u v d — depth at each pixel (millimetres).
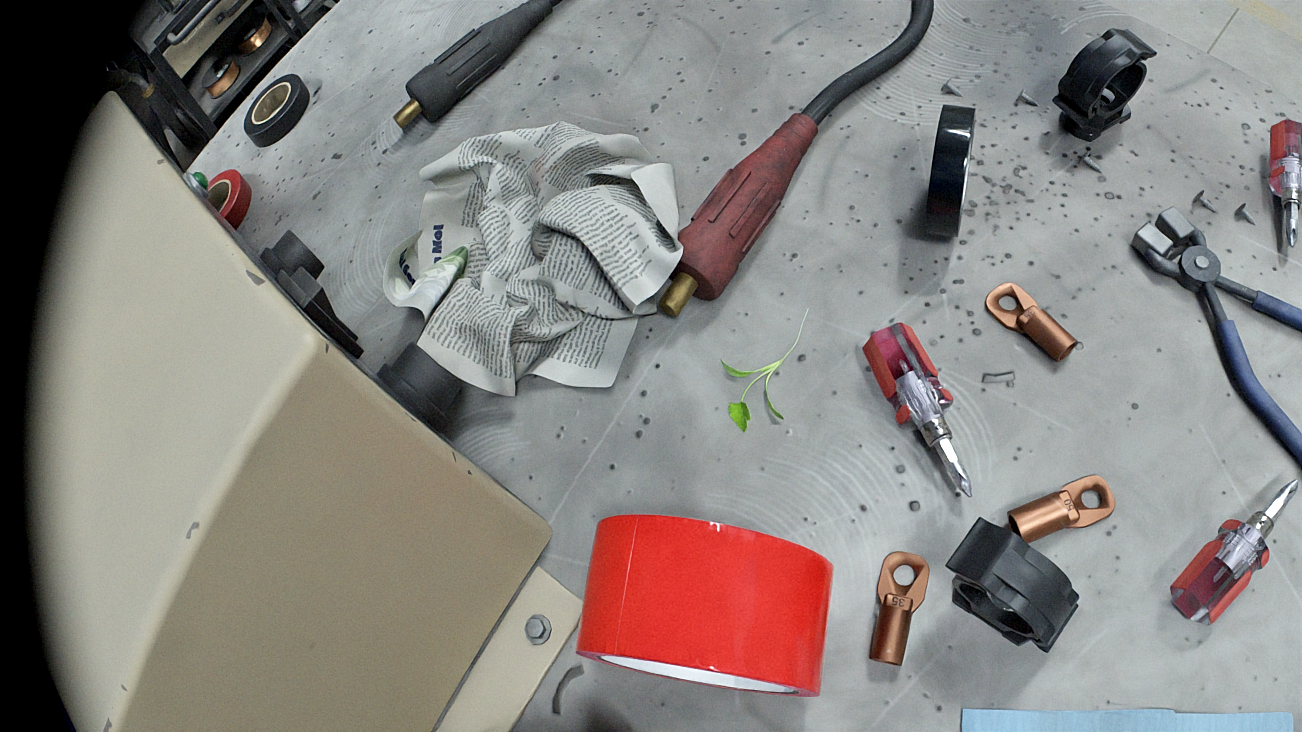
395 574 273
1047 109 500
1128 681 388
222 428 175
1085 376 439
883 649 371
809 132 456
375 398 226
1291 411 443
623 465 404
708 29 508
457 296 380
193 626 172
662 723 364
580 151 411
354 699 271
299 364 187
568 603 374
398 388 325
